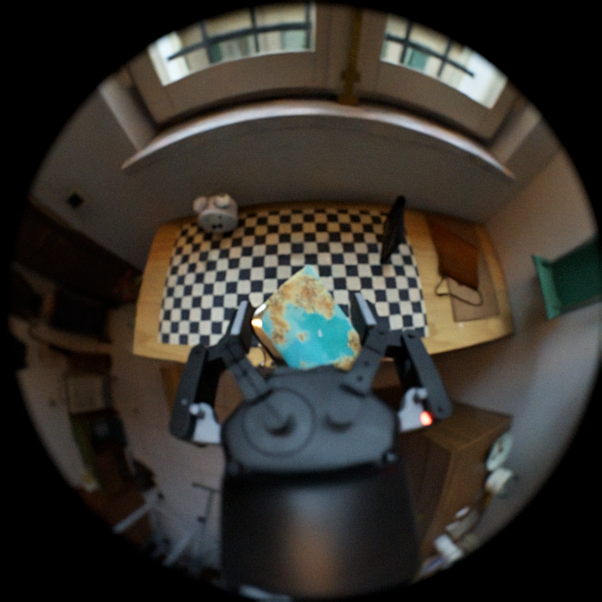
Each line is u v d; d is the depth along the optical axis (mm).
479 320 328
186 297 343
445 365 663
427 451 344
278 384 82
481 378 438
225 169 294
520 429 208
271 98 205
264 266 358
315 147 266
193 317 332
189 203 366
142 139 174
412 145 234
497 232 360
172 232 391
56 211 158
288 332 127
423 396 69
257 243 372
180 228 391
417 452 385
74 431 434
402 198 300
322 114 178
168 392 867
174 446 901
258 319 131
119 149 151
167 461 852
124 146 152
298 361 126
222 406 1012
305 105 186
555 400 125
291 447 58
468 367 516
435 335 323
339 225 384
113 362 1047
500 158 183
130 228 385
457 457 242
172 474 818
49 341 433
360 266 358
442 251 359
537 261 176
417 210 405
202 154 245
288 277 351
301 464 52
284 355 128
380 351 93
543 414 148
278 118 182
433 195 353
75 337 782
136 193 276
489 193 284
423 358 85
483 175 240
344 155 282
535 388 205
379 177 329
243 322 118
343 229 381
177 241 381
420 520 224
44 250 226
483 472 211
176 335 323
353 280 350
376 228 383
